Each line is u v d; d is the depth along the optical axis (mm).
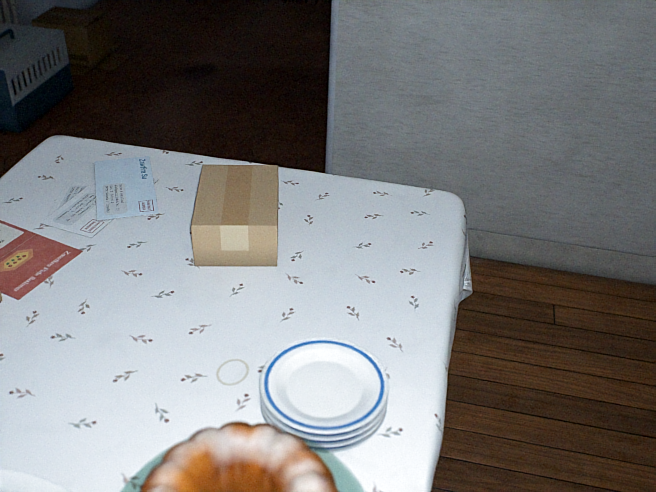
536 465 1849
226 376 1039
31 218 1333
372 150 2397
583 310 2341
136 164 1492
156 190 1427
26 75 3109
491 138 2283
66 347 1073
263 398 931
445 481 1800
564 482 1812
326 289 1204
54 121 3232
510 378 2088
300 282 1216
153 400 999
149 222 1338
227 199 1255
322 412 934
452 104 2245
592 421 1972
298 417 913
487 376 2091
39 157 1508
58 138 1565
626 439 1928
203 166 1342
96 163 1489
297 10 4535
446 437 1909
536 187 2348
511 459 1861
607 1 1980
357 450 945
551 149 2262
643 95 2106
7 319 1116
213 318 1136
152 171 1484
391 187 1469
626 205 2318
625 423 1971
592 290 2425
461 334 2228
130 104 3397
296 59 3906
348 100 2311
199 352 1076
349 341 1107
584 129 2202
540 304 2356
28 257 1238
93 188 1416
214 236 1202
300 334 1115
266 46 4037
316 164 3021
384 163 2415
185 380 1030
